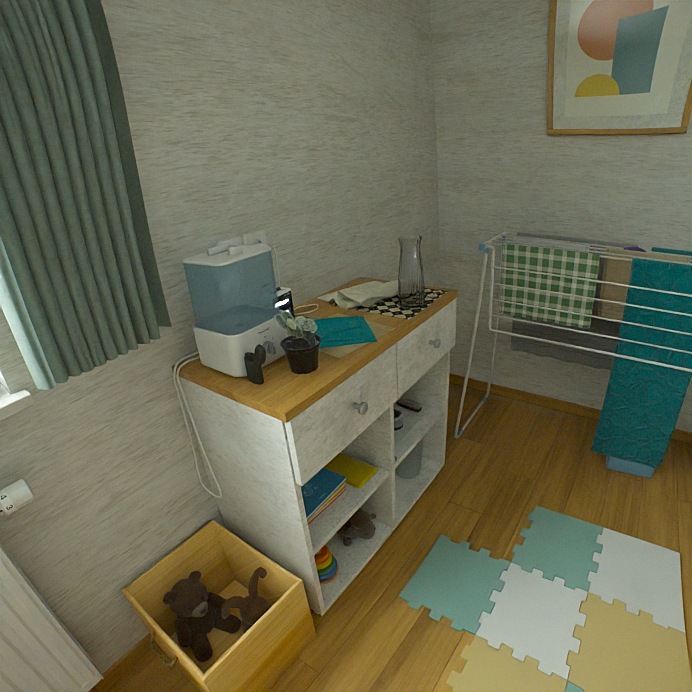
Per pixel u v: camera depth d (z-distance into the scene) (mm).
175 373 994
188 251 973
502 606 1113
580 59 1359
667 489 1427
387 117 1514
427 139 1796
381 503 1352
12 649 684
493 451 1793
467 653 997
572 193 1600
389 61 1448
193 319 1027
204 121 917
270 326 926
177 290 972
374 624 1121
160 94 810
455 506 1528
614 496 1445
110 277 709
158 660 1032
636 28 1228
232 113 974
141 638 1040
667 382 1275
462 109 1729
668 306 1190
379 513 1381
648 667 899
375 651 1042
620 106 1347
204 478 1151
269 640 908
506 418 2004
